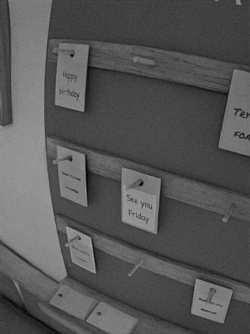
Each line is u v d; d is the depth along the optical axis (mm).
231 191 419
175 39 349
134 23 348
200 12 330
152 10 337
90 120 421
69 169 442
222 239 464
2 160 529
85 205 466
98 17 350
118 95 395
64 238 554
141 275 543
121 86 389
